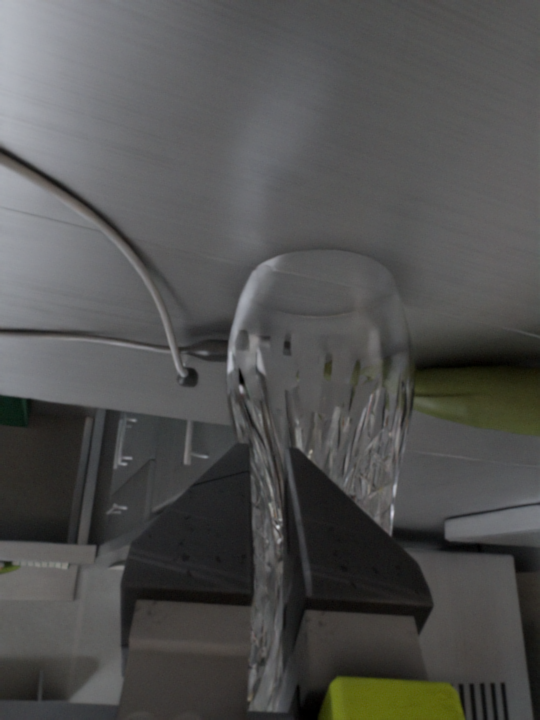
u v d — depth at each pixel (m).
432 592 0.991
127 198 0.180
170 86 0.140
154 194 0.178
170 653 0.109
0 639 2.500
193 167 0.166
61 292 0.238
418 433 0.424
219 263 0.214
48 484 2.784
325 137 0.154
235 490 0.145
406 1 0.118
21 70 0.136
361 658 0.109
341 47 0.129
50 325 0.267
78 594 2.675
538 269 0.212
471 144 0.155
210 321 0.259
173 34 0.127
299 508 0.141
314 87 0.139
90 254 0.210
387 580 0.120
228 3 0.120
